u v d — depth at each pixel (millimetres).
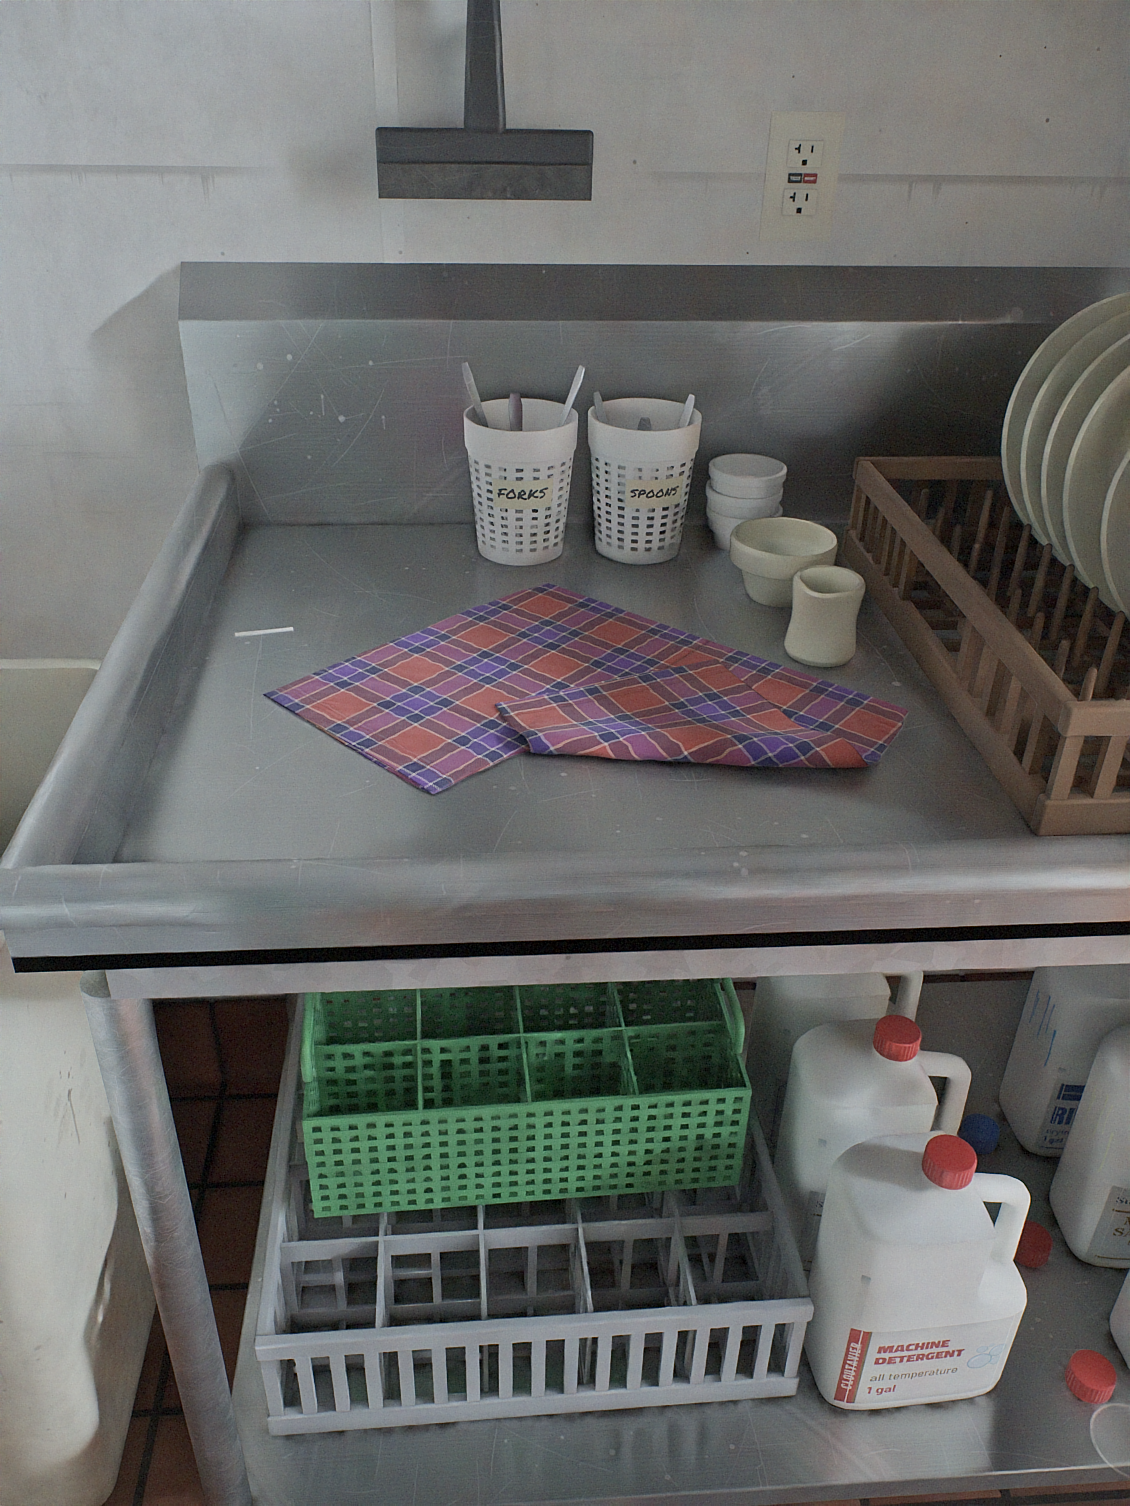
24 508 1329
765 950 772
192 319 1193
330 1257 1186
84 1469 1232
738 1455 1145
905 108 1186
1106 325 1095
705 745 913
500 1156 1181
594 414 1219
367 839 832
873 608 1159
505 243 1224
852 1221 1074
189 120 1147
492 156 1138
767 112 1179
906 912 757
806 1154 1228
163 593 998
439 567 1221
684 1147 1273
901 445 1311
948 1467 1139
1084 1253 1316
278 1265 1162
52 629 1405
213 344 1206
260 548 1254
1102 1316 1273
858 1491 1134
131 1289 1355
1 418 1277
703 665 1045
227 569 1208
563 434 1162
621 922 745
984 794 893
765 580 1137
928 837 846
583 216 1216
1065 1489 1320
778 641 1097
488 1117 1152
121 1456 1322
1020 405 1156
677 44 1144
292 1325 1232
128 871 684
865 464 1199
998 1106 1511
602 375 1249
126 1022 770
